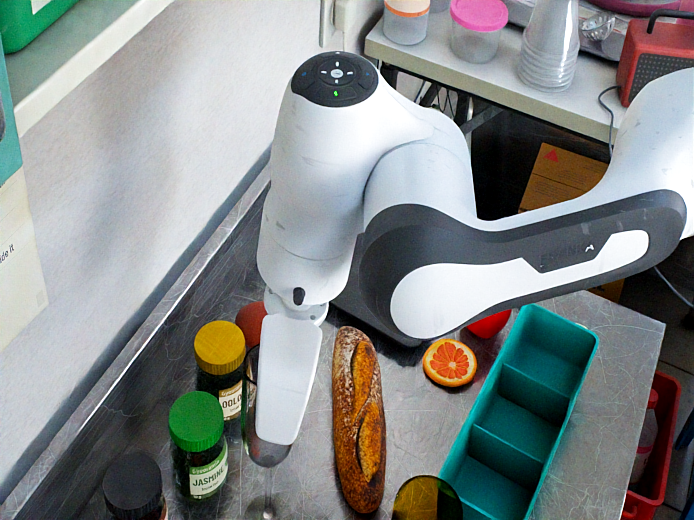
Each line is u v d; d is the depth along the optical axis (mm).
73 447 1002
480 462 1130
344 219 772
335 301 1277
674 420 2113
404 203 701
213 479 1044
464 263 683
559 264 697
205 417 1025
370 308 724
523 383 1171
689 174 702
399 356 1242
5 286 878
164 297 1144
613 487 1123
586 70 1554
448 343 1255
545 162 2368
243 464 1112
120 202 1032
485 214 2836
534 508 1096
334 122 710
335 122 710
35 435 998
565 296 1339
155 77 1030
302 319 851
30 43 518
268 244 797
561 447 1158
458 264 683
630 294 2640
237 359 1088
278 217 779
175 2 1027
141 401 1123
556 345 1242
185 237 1202
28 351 945
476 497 1097
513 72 1536
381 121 733
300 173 737
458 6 1538
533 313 1240
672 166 699
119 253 1059
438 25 1623
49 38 522
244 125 1276
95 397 1034
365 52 1595
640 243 701
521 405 1191
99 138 961
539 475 1086
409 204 698
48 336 971
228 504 1074
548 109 1486
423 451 1141
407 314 696
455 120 2266
